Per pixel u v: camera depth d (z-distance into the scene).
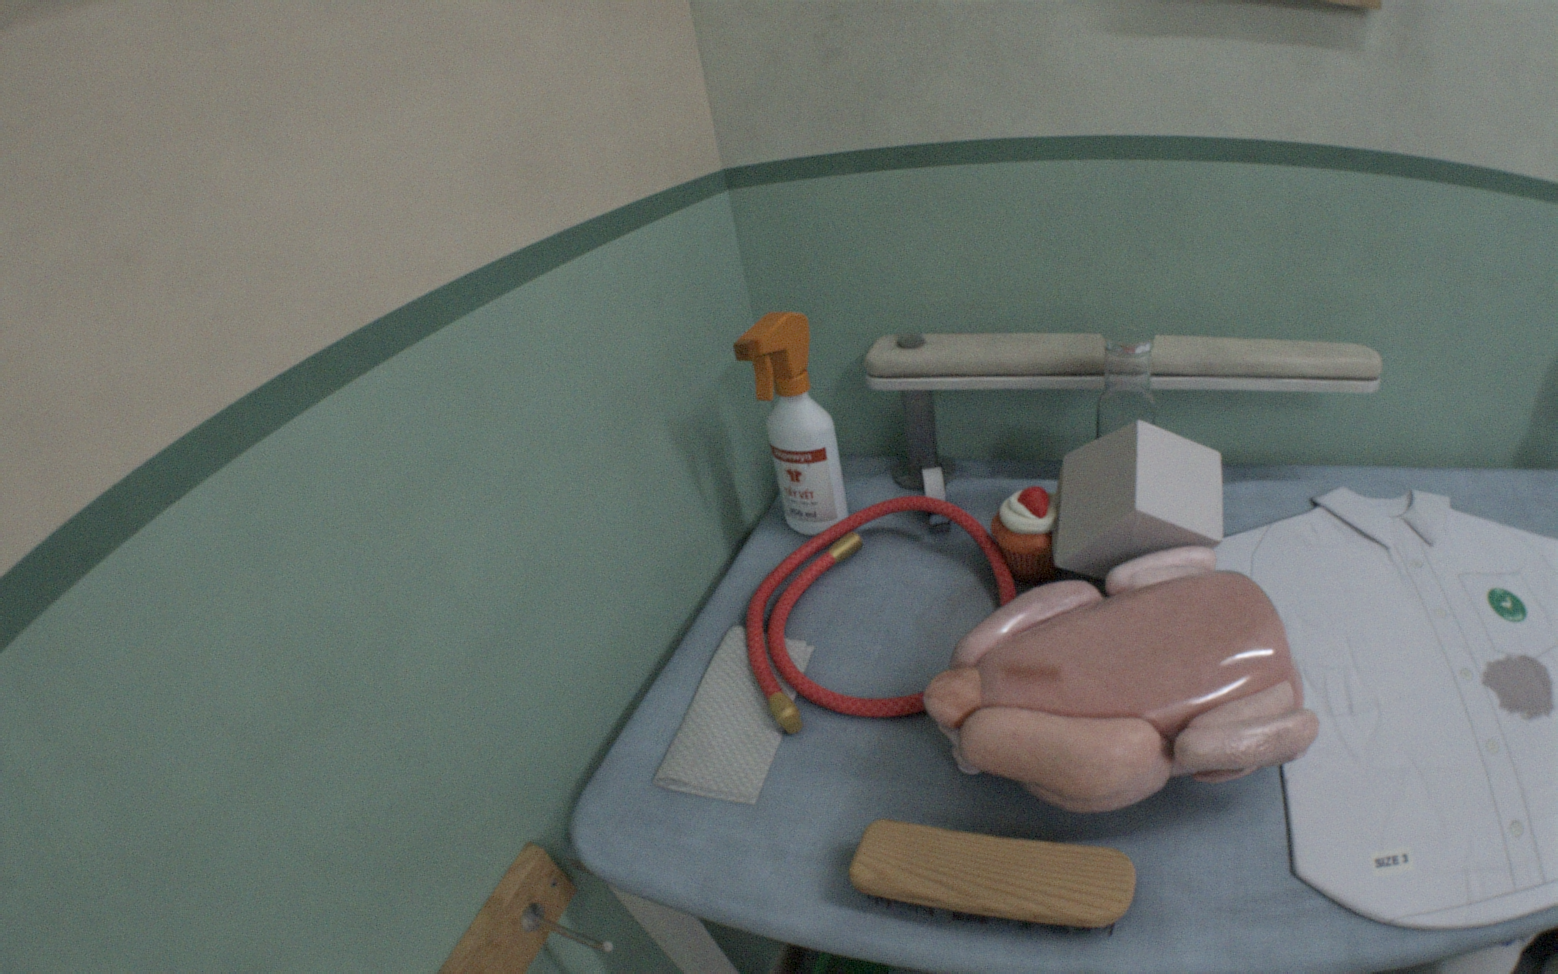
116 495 0.203
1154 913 0.298
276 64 0.257
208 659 0.244
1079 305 0.681
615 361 0.576
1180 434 0.705
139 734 0.199
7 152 0.126
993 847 0.336
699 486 0.713
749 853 0.396
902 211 0.698
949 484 0.742
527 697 0.472
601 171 0.541
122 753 0.187
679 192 0.657
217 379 0.256
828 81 0.652
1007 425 0.777
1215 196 0.572
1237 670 0.325
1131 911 0.304
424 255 0.381
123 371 0.205
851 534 0.662
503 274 0.448
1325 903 0.257
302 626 0.302
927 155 0.659
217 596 0.254
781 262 0.774
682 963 0.530
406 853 0.347
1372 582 0.456
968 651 0.413
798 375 0.635
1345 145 0.487
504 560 0.457
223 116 0.235
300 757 0.289
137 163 0.195
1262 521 0.574
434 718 0.387
